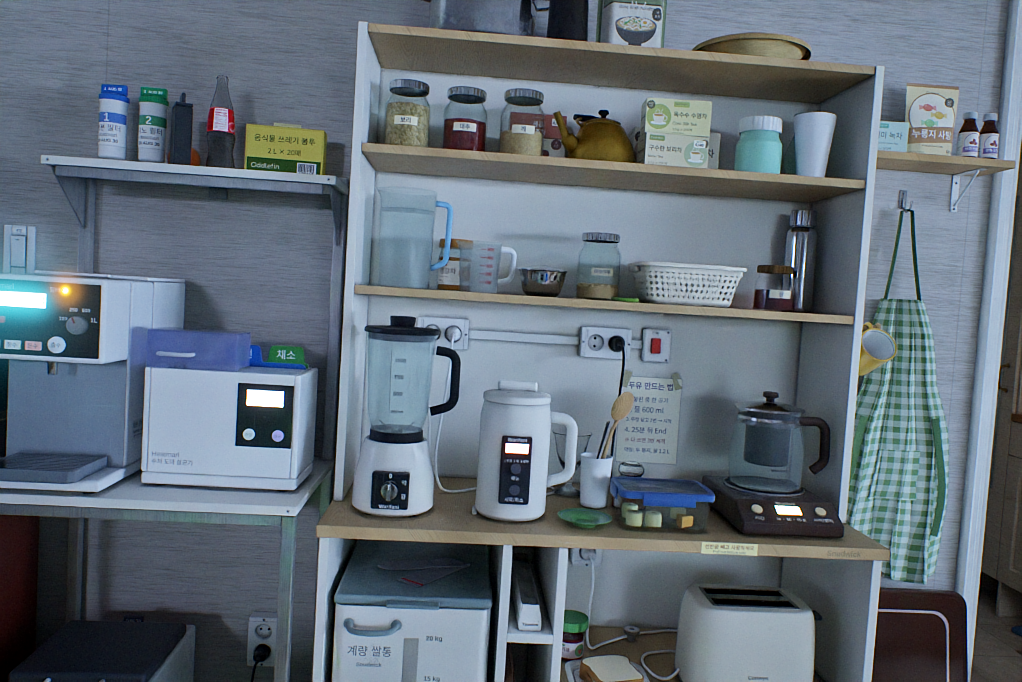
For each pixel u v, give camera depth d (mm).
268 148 1705
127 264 1822
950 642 1924
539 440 1521
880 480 1939
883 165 1875
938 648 1921
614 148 1644
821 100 1845
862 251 1640
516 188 1841
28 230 1795
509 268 1850
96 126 1801
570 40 1582
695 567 1921
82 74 1793
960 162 1802
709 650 1554
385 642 1473
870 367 1687
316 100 1829
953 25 1916
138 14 1794
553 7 1607
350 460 1688
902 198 1928
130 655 1563
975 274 1954
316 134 1715
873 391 1915
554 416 1566
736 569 1928
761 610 1567
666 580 1918
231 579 1877
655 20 1613
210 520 1428
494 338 1843
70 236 1811
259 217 1836
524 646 1904
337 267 1815
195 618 1877
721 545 1478
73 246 1812
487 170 1707
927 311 1951
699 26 1877
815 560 1760
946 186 1937
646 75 1733
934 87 1855
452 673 1484
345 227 1829
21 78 1785
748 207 1879
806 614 1571
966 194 1941
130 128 1806
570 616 1720
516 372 1865
